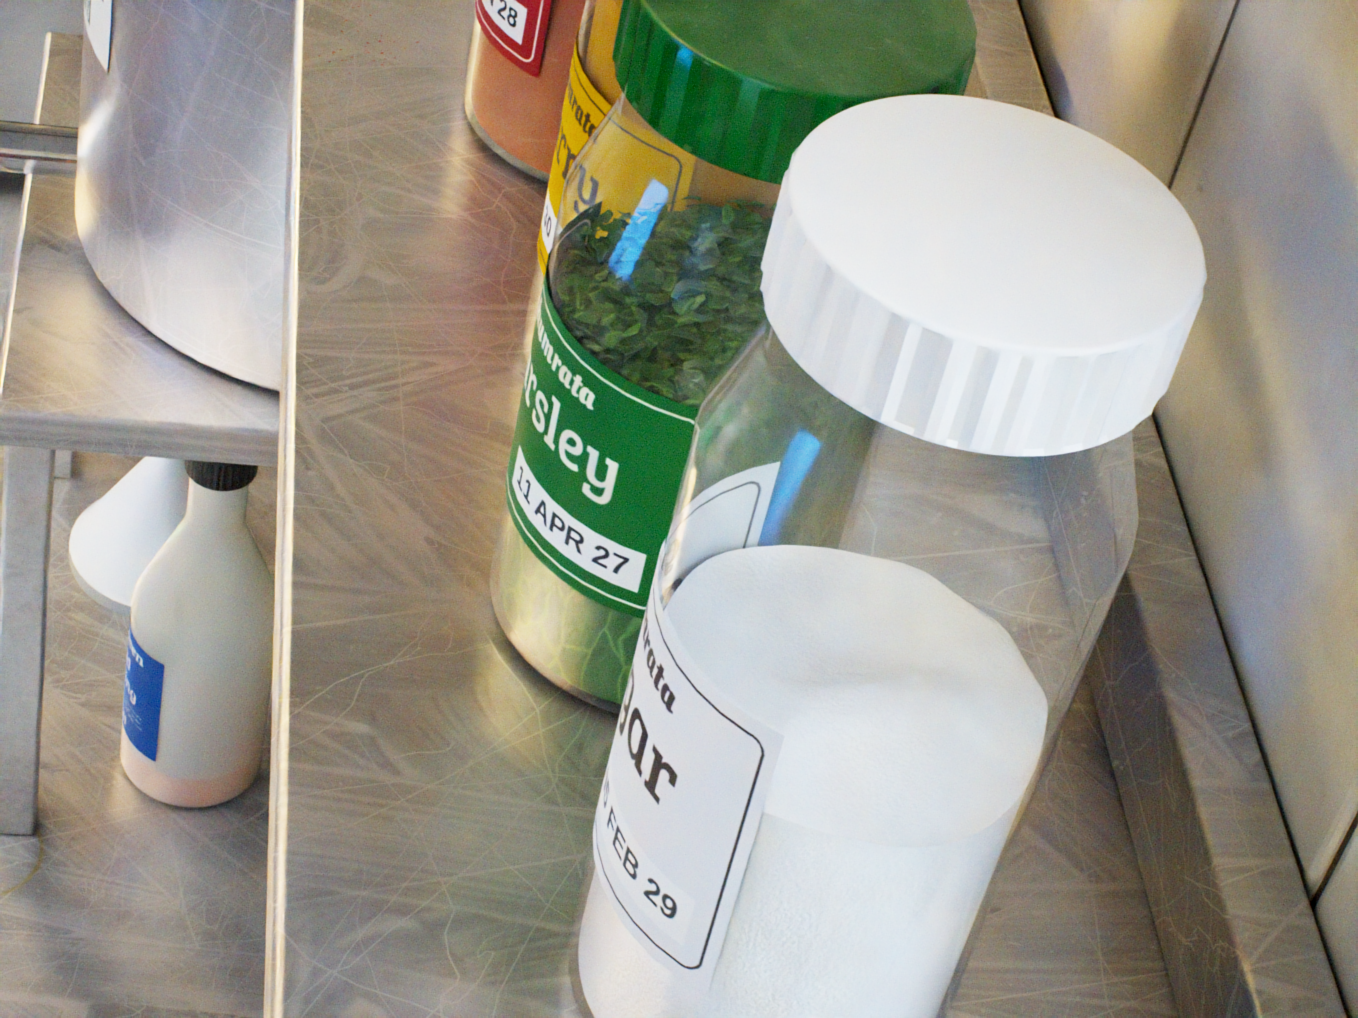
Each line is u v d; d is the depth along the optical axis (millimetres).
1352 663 584
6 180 1762
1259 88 659
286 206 784
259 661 1296
